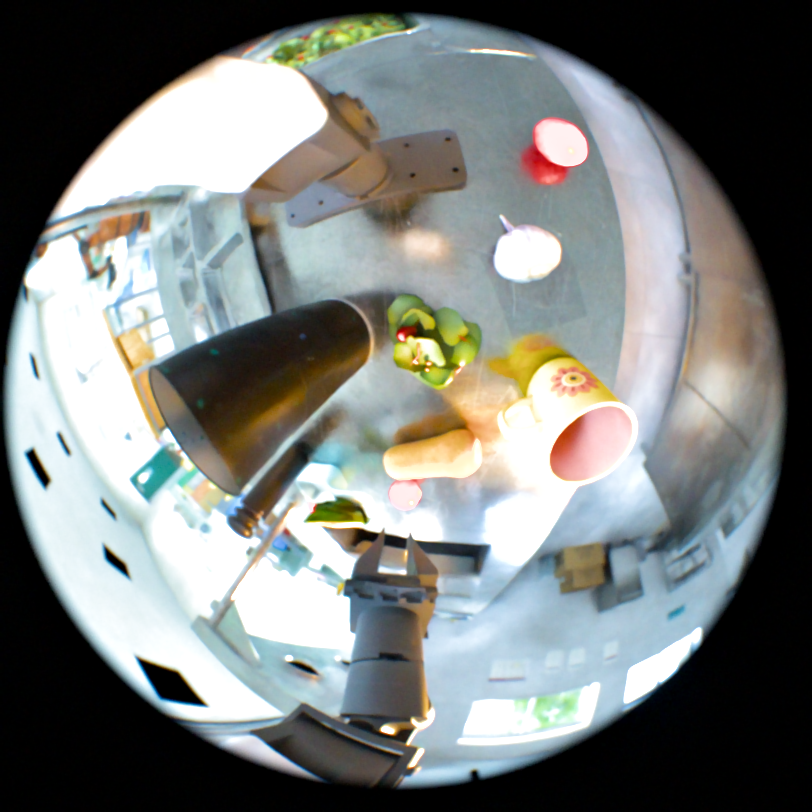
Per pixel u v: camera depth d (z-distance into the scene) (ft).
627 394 2.760
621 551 4.205
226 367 0.312
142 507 10.218
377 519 1.540
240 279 0.817
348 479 1.342
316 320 0.558
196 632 0.531
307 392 0.486
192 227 0.605
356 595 0.441
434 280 0.640
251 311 0.897
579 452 0.555
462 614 3.741
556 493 0.932
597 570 4.260
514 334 0.649
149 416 2.288
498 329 0.659
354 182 0.404
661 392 2.359
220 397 0.286
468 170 0.405
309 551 8.966
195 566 7.472
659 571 2.724
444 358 0.707
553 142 0.187
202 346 0.310
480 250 0.546
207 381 0.275
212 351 0.310
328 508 1.013
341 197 0.500
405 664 0.247
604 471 0.439
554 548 5.838
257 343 0.386
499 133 0.282
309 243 0.666
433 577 0.515
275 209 0.602
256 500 0.974
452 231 0.538
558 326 0.581
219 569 7.704
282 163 0.199
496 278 0.577
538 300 0.565
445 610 3.677
